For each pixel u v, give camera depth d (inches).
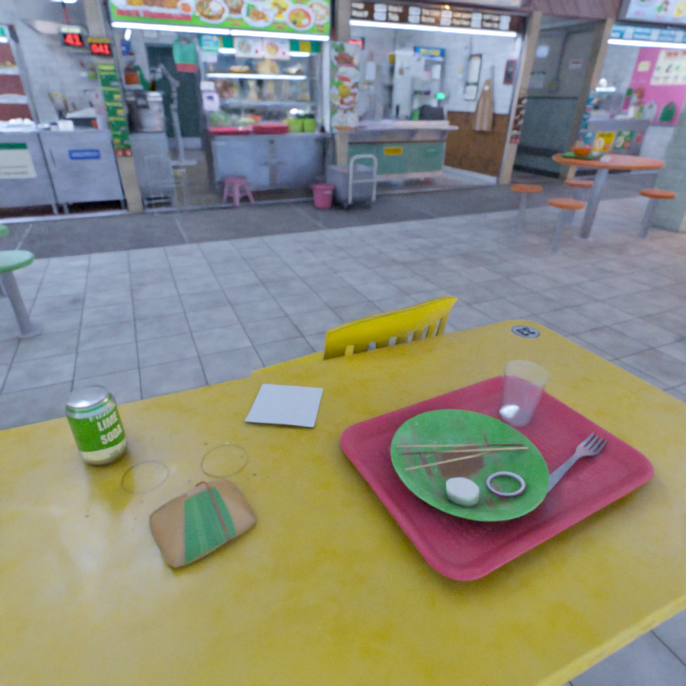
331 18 205.92
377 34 344.27
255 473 26.53
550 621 19.34
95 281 130.95
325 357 40.09
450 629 18.98
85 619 19.16
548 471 25.40
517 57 249.95
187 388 84.61
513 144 267.97
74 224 185.24
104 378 87.19
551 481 25.74
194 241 167.03
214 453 27.95
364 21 210.28
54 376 87.57
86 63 282.89
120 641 18.42
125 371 89.44
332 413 31.58
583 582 20.90
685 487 26.08
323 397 33.23
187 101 404.28
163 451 28.05
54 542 22.37
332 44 202.79
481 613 19.58
